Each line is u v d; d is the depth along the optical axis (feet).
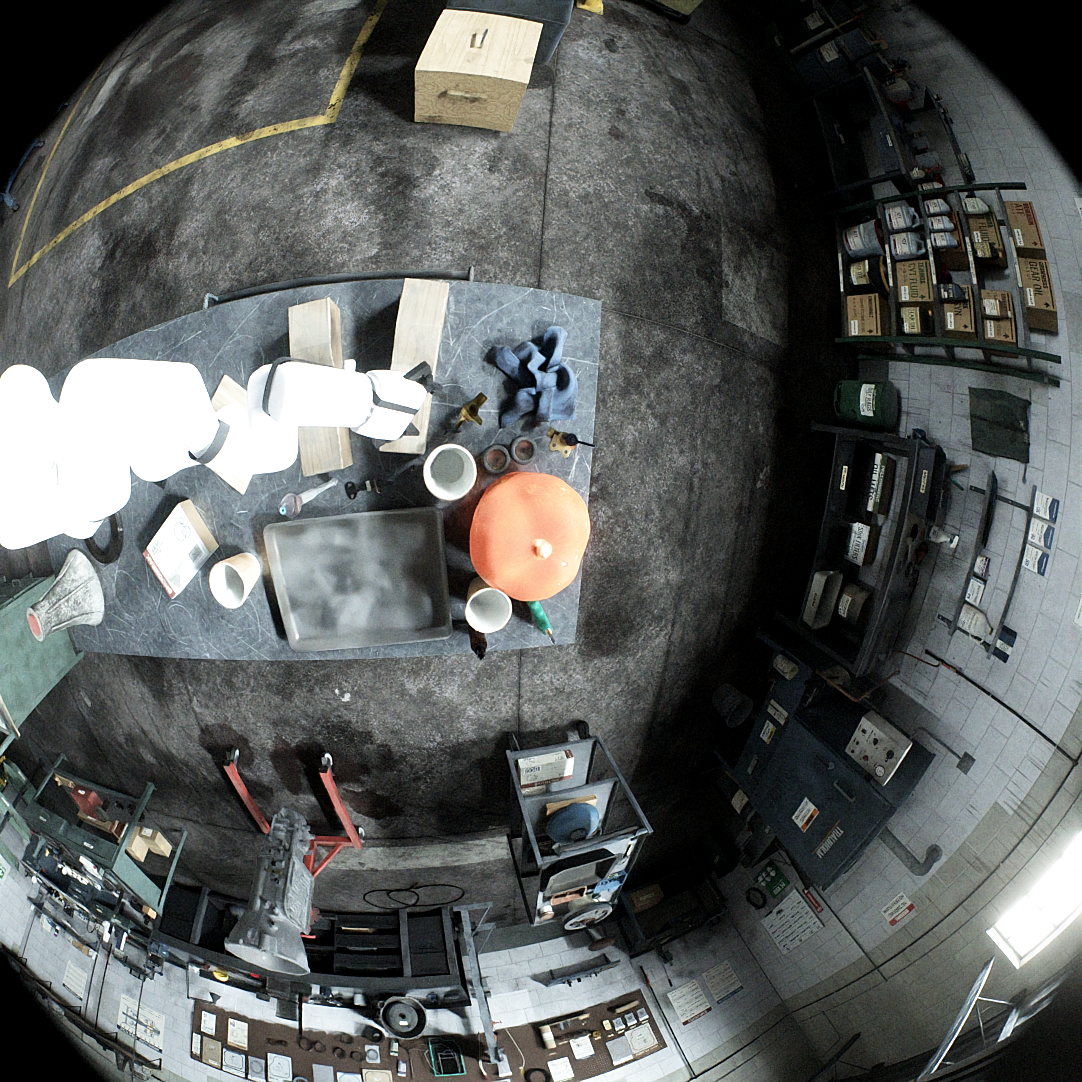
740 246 4.980
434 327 1.929
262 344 1.812
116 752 4.432
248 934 2.659
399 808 7.159
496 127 3.163
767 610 8.288
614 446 5.763
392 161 3.182
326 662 5.582
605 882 5.536
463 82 2.153
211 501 2.033
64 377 0.997
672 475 6.234
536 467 2.707
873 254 4.597
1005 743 2.901
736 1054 4.806
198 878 6.425
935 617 5.351
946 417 4.560
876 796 4.388
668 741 8.831
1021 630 2.962
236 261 3.030
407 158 3.226
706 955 9.375
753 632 8.384
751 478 6.778
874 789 4.559
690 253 4.866
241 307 1.645
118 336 2.483
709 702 8.783
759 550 7.499
